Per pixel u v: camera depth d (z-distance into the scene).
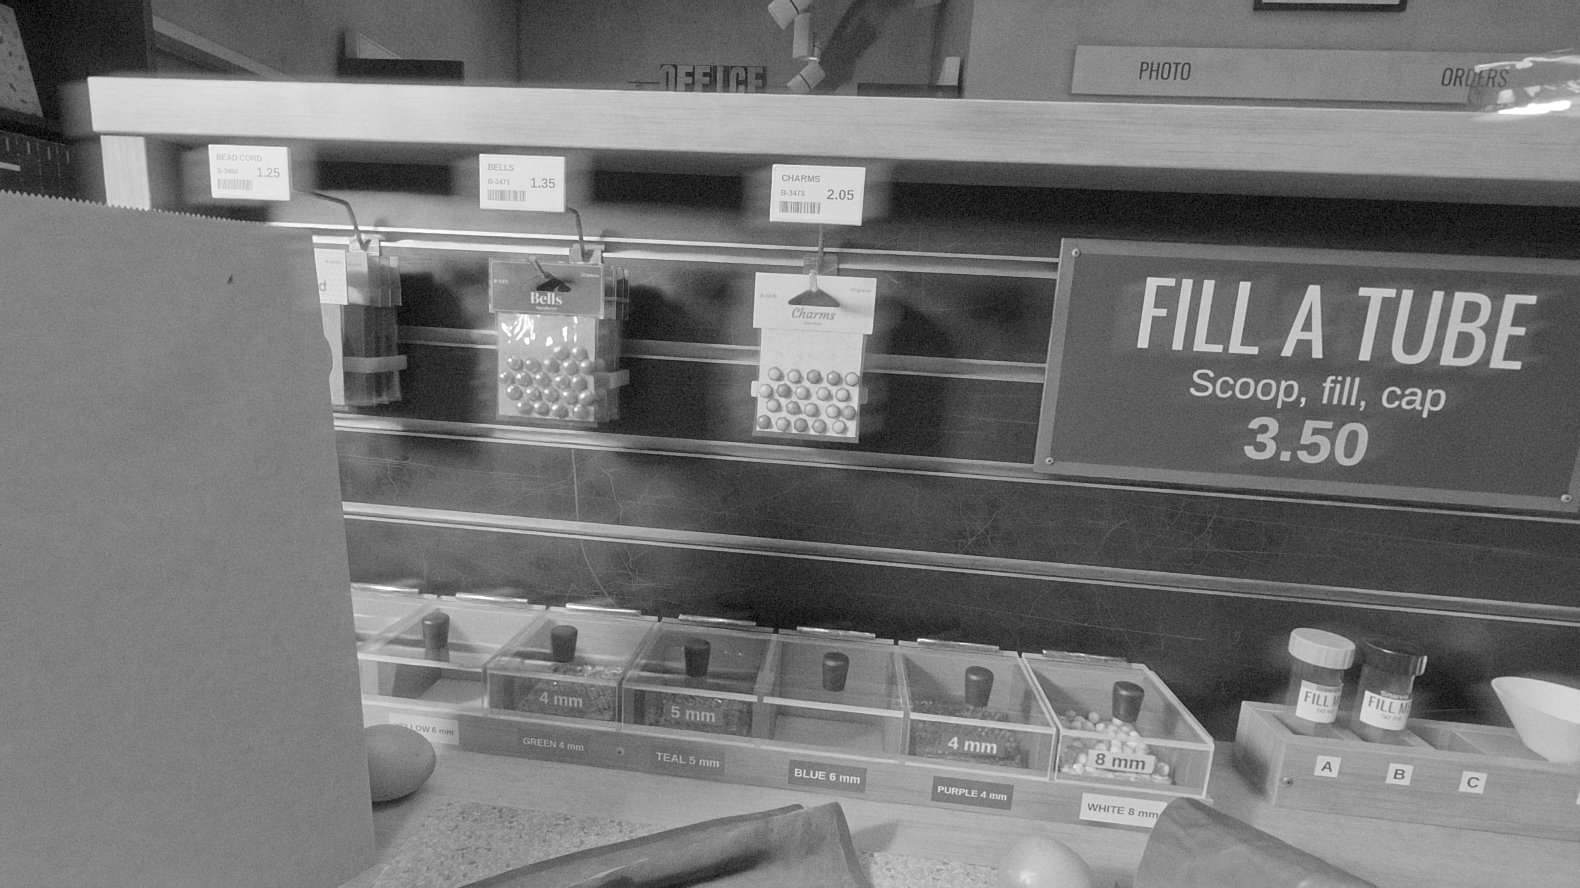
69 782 0.296
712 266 0.566
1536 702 0.524
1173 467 0.550
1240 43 2.987
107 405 0.297
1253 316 0.526
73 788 0.298
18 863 0.286
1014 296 0.546
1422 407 0.524
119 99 0.517
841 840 0.422
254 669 0.350
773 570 0.603
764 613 0.610
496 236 0.585
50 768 0.291
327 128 0.504
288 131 0.508
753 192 0.553
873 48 4.791
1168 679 0.582
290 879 0.370
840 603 0.602
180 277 0.314
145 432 0.309
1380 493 0.537
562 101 0.484
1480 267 0.505
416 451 0.620
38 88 1.888
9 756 0.281
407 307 0.599
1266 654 0.570
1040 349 0.550
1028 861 0.375
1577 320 0.504
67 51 1.862
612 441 0.614
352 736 0.391
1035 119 0.454
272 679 0.357
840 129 0.468
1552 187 0.446
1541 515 0.540
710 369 0.580
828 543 0.593
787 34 4.834
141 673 0.314
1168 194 0.522
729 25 4.864
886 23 4.757
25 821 0.286
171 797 0.326
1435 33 2.907
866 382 0.568
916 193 0.541
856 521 0.588
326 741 0.380
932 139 0.463
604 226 0.570
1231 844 0.348
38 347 0.279
